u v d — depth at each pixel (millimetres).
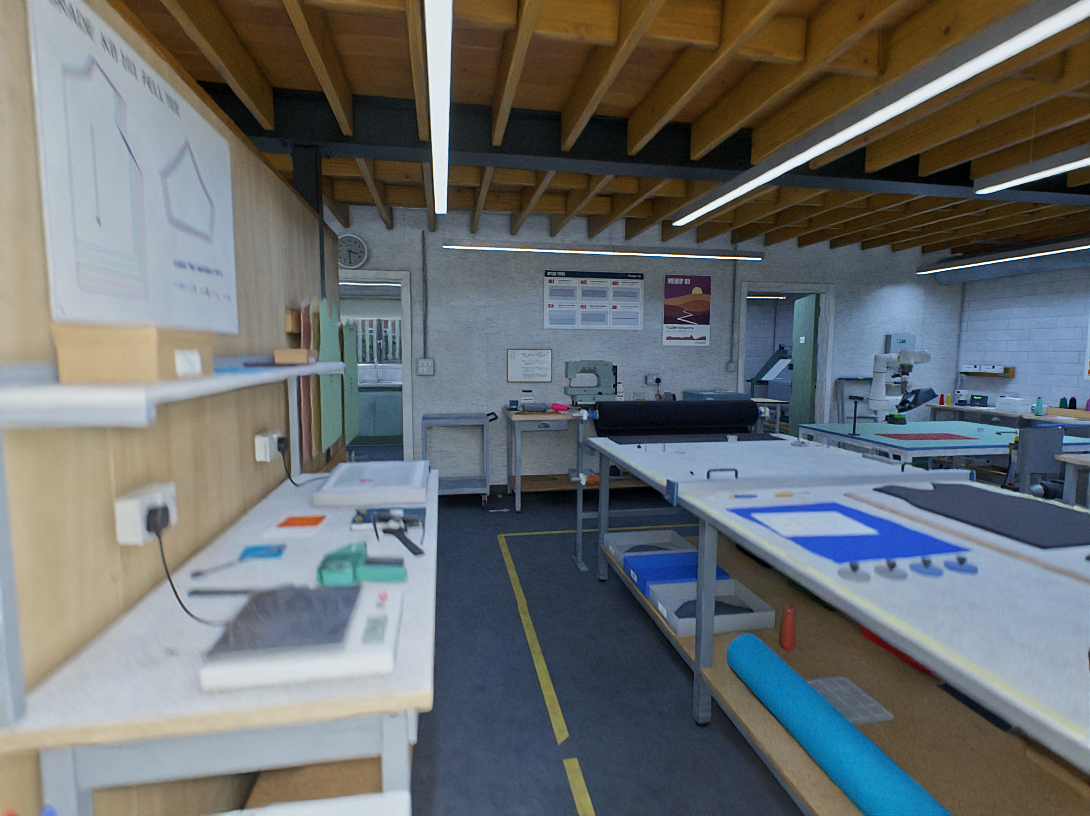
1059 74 2251
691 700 2234
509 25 1914
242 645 846
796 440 3318
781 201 4130
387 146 2821
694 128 3060
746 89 2537
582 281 5337
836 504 1932
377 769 1595
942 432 4595
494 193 4446
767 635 2283
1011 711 854
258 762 851
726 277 5606
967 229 5060
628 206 4151
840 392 5968
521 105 2882
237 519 1674
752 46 2086
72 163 931
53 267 884
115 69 1058
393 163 3639
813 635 2285
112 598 1041
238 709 788
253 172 1852
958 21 1902
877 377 5081
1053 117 2634
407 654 932
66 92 918
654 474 2385
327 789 1522
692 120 3056
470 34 2235
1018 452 3526
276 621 921
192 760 833
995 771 1549
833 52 1985
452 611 2979
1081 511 1834
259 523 1623
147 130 1171
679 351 5592
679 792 1769
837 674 2010
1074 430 4643
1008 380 5647
